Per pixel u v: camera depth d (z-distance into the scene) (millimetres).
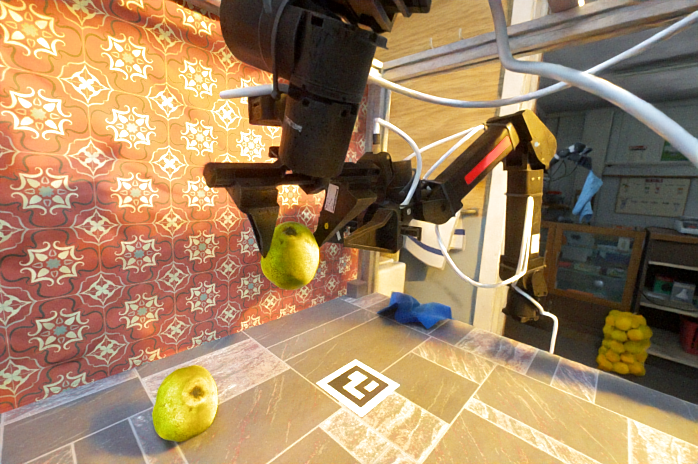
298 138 224
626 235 2053
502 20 204
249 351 480
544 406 391
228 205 492
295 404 371
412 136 1261
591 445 333
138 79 381
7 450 290
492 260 1064
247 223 522
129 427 324
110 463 283
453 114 1136
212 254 484
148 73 388
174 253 442
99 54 351
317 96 216
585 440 340
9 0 296
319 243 326
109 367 402
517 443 331
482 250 1101
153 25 384
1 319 323
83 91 345
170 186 425
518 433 344
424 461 303
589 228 2186
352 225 441
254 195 218
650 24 402
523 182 588
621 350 1850
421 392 405
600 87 160
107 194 374
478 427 350
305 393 391
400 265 1202
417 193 497
